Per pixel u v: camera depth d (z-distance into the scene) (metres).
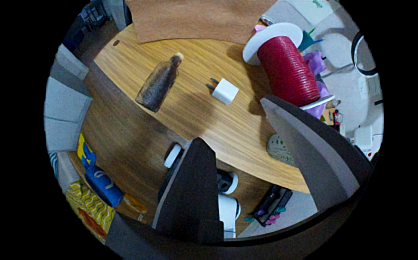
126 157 0.689
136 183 0.665
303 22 0.209
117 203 0.417
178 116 0.153
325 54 0.248
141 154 0.738
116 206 0.407
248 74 0.196
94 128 0.608
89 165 0.472
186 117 0.156
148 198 0.663
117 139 0.690
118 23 0.562
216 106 0.169
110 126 0.683
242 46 0.209
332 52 0.202
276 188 0.894
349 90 0.227
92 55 0.629
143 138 0.767
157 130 0.811
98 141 0.607
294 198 0.671
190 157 0.050
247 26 0.154
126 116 0.749
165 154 0.795
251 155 0.171
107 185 0.451
